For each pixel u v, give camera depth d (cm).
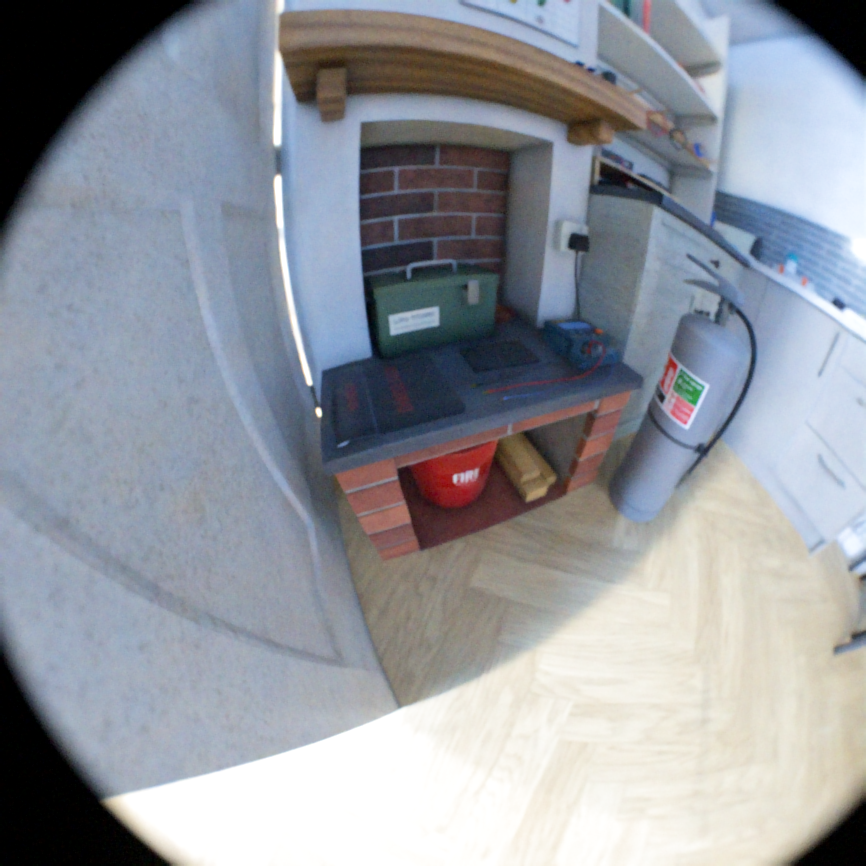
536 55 12.7
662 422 61.3
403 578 67.3
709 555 68.9
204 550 14.4
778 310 58.6
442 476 68.9
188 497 14.3
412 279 54.9
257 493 30.2
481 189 59.6
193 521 14.1
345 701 23.0
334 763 25.5
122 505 6.3
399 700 42.8
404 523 62.4
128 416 7.9
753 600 52.5
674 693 38.8
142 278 7.4
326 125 21.4
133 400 8.4
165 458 12.0
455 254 72.3
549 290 69.9
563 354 64.3
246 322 33.0
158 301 10.2
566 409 59.8
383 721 37.7
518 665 51.6
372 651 48.3
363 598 61.7
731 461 100.9
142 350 9.1
